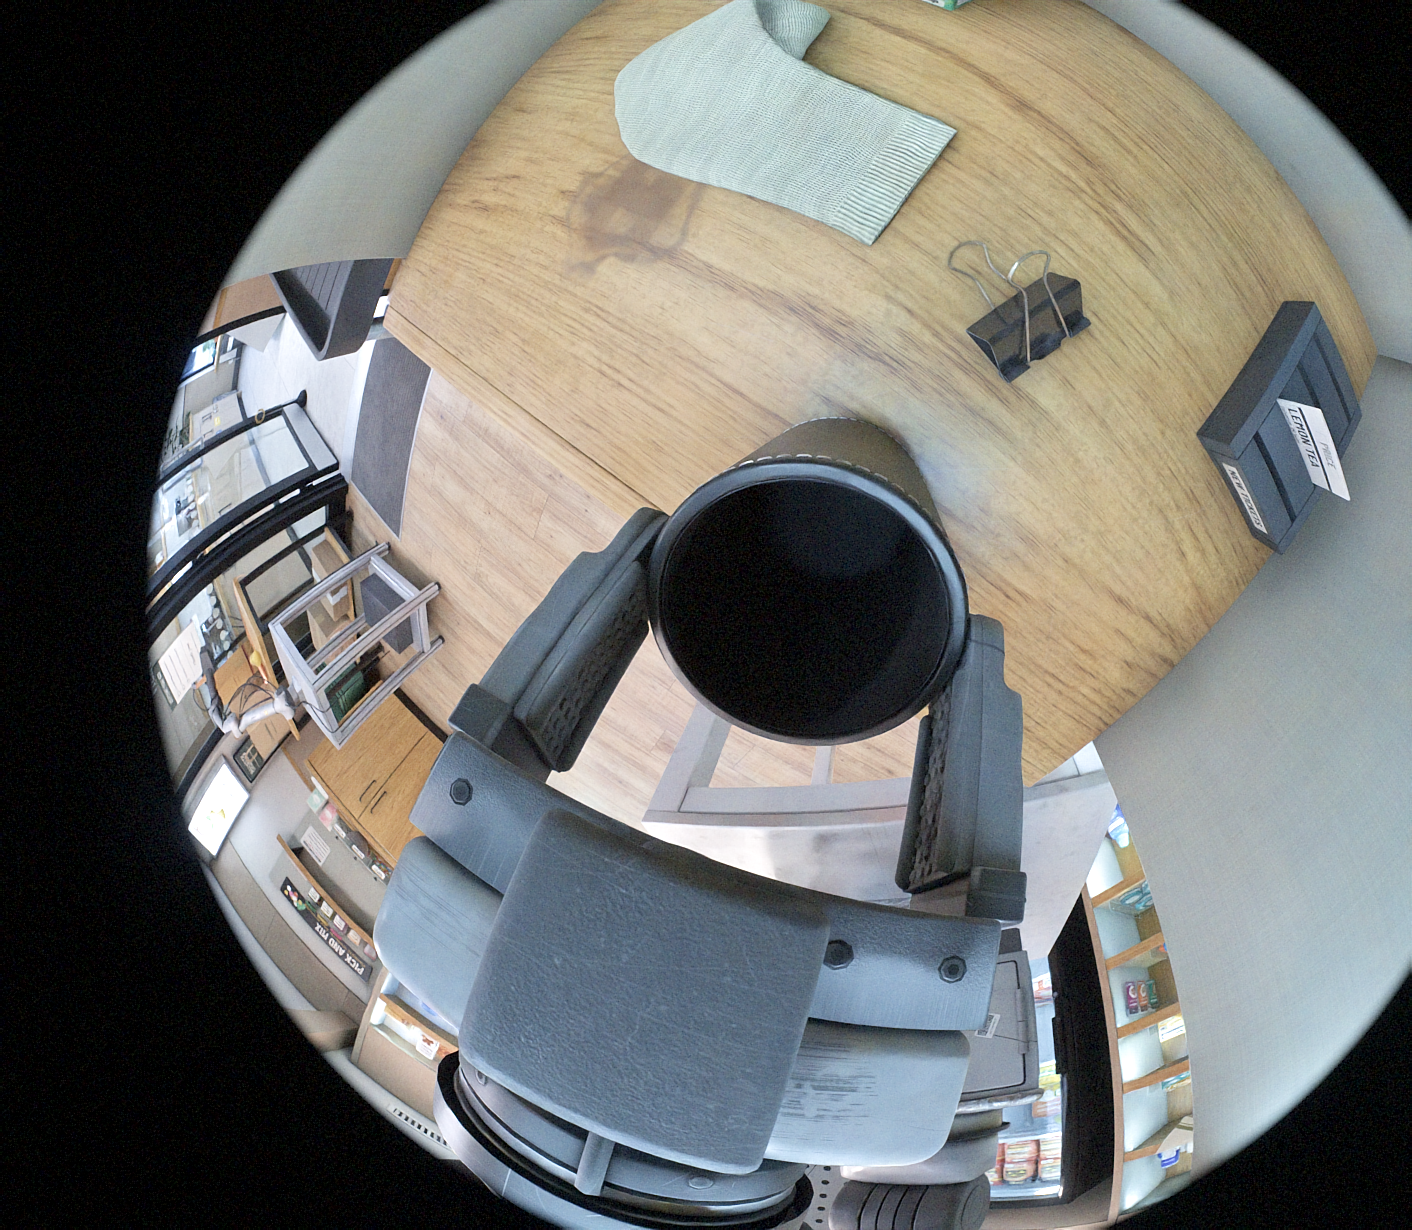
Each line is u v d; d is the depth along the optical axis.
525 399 0.192
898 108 0.110
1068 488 0.194
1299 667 0.144
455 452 1.120
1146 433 0.176
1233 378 0.151
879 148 0.123
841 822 0.330
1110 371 0.166
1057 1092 0.698
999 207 0.137
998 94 0.101
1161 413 0.170
